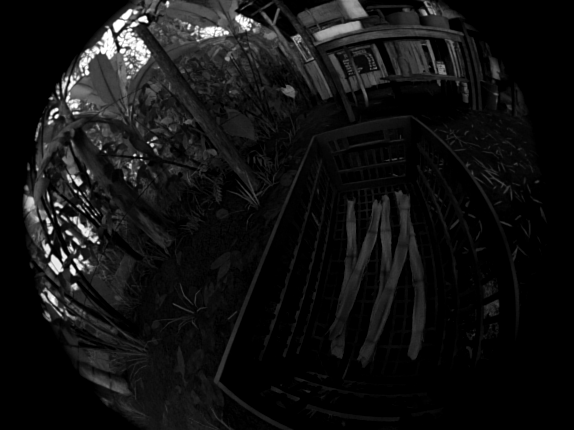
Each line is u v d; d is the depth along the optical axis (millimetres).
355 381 133
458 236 216
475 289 68
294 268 239
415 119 227
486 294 87
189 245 799
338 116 1247
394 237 320
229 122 950
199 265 653
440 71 441
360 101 1397
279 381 126
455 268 136
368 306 262
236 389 79
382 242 327
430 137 186
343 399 127
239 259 563
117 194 582
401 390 86
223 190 1104
